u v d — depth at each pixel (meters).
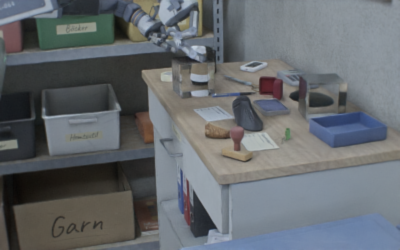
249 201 1.358
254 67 2.081
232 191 1.339
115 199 2.650
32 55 2.341
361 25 1.649
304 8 1.989
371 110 1.648
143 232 2.780
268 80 1.826
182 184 2.136
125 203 2.669
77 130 2.499
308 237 1.293
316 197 1.401
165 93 1.866
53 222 2.604
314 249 1.247
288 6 2.113
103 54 2.411
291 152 1.410
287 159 1.373
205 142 1.482
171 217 2.152
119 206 2.666
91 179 3.006
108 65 2.892
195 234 2.013
